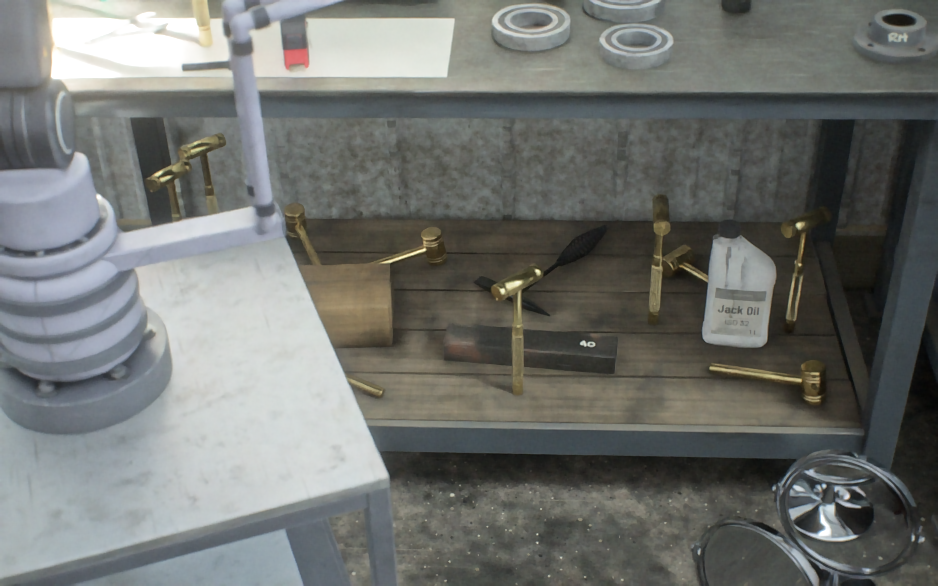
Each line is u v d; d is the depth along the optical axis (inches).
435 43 73.50
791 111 69.27
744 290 88.47
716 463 94.34
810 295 96.23
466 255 101.56
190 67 71.41
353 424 58.41
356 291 92.29
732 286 88.46
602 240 102.64
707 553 76.97
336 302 91.34
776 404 86.88
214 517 54.13
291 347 62.88
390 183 107.27
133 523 54.00
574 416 86.52
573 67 70.80
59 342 56.21
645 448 86.25
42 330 55.91
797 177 105.13
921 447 95.03
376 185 107.89
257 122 54.25
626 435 85.65
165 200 104.34
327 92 69.64
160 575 70.88
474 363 91.16
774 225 103.60
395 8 77.44
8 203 53.12
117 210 110.70
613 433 85.61
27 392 58.04
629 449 86.39
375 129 104.70
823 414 85.97
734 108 69.36
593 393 88.29
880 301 106.30
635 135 103.67
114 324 57.19
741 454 86.08
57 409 57.47
